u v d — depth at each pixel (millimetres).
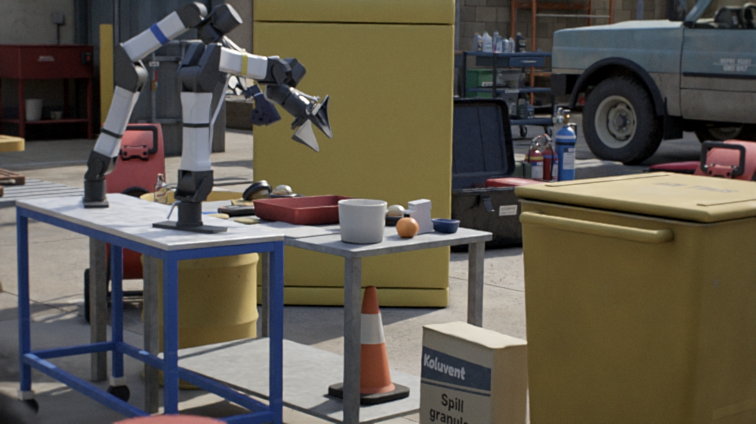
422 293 5888
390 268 5875
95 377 4639
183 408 4331
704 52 11378
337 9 5747
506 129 8010
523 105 14833
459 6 17846
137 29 11988
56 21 14026
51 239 7583
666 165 9035
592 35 12227
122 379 4329
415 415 4294
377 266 5875
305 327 5504
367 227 3574
